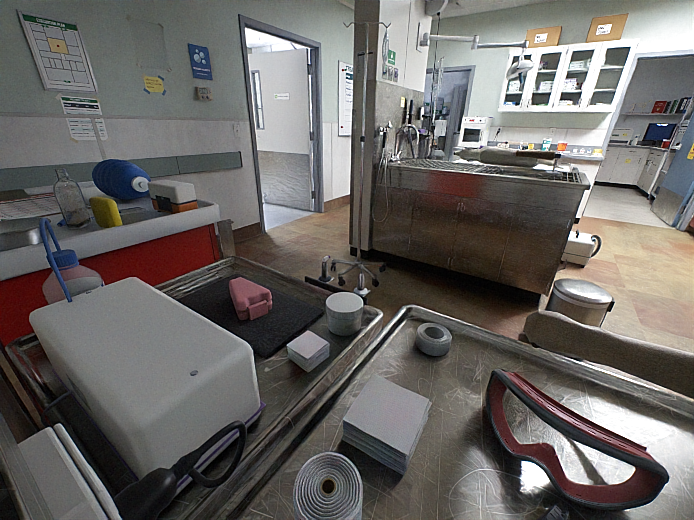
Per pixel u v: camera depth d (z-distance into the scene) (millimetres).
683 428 369
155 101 2281
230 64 2697
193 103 2514
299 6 3166
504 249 2198
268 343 544
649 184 5723
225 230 877
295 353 495
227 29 2600
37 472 162
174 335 371
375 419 330
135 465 297
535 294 2240
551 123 4331
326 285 697
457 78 8318
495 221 2167
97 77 1973
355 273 2627
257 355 522
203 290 706
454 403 395
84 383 312
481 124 4442
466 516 281
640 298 2347
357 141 2513
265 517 277
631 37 3638
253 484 285
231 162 2916
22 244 569
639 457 268
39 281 570
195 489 331
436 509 285
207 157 2703
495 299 2285
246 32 5648
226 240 888
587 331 270
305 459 325
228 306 646
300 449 334
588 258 2767
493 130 4759
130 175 855
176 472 232
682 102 6050
